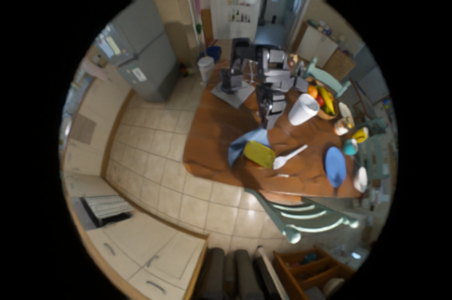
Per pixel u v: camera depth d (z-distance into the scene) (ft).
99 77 1.804
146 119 4.180
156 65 2.779
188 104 4.290
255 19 3.990
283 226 0.781
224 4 3.068
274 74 0.450
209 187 3.516
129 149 3.832
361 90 2.124
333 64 4.176
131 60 1.829
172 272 1.107
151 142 3.898
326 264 1.574
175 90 4.532
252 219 3.250
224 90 1.397
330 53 3.529
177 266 1.314
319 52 4.024
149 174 3.585
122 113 4.272
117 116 3.942
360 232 2.404
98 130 2.735
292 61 1.058
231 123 1.355
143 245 1.420
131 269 0.668
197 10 2.277
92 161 2.504
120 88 3.460
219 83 1.485
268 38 6.236
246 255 2.574
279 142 1.298
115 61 1.535
